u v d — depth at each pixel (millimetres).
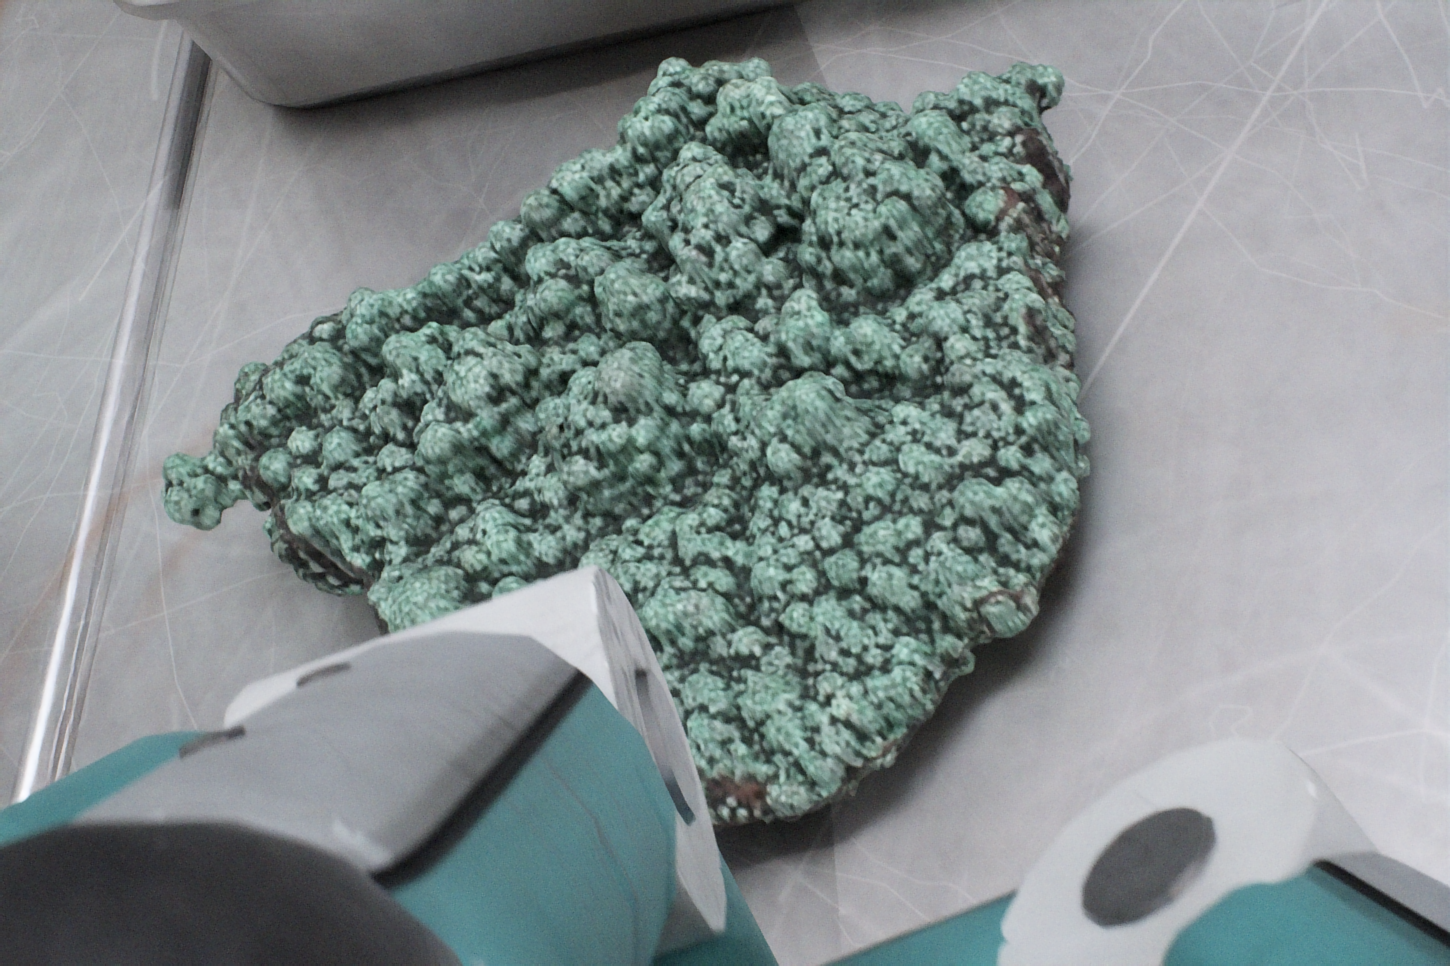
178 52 343
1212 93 268
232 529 296
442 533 260
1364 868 103
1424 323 244
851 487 238
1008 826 236
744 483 245
